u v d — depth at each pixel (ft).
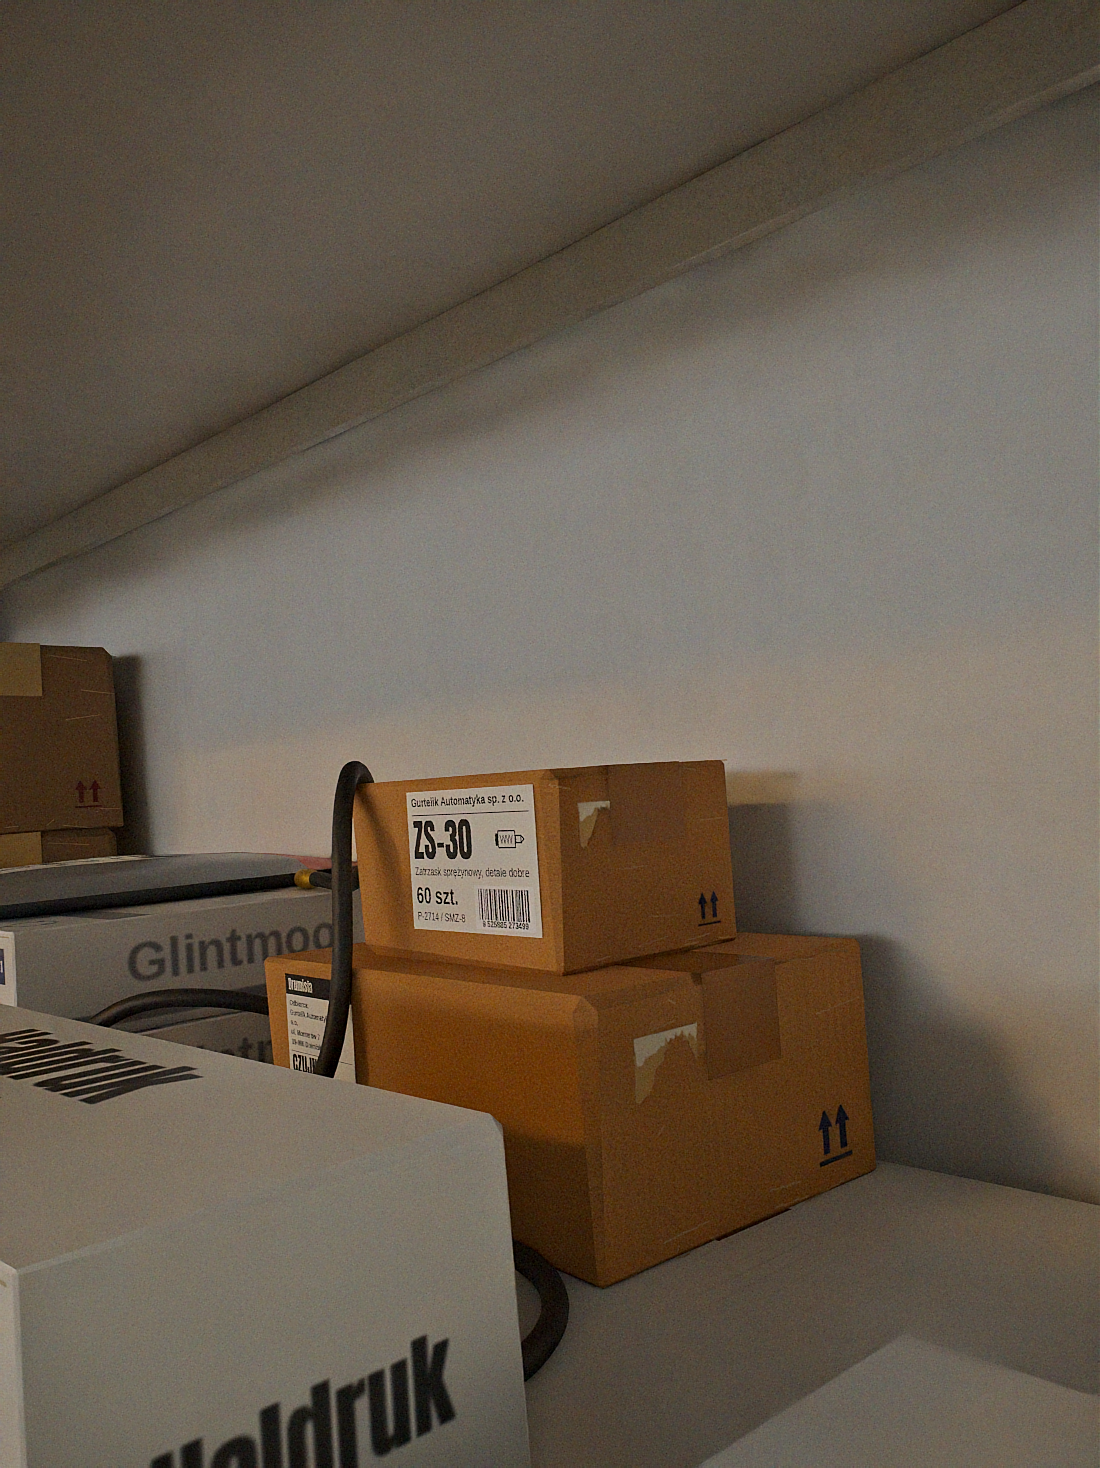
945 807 1.946
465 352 2.631
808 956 1.835
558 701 2.602
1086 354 1.767
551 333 2.477
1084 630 1.778
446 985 1.772
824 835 2.115
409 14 1.652
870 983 2.053
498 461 2.730
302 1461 0.758
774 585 2.182
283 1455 0.750
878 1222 1.696
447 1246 0.848
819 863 2.123
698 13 1.691
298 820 3.384
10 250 2.260
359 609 3.144
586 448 2.524
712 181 2.124
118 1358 0.684
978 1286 1.470
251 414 3.300
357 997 1.943
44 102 1.800
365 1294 0.799
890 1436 0.843
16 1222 0.728
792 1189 1.772
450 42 1.720
